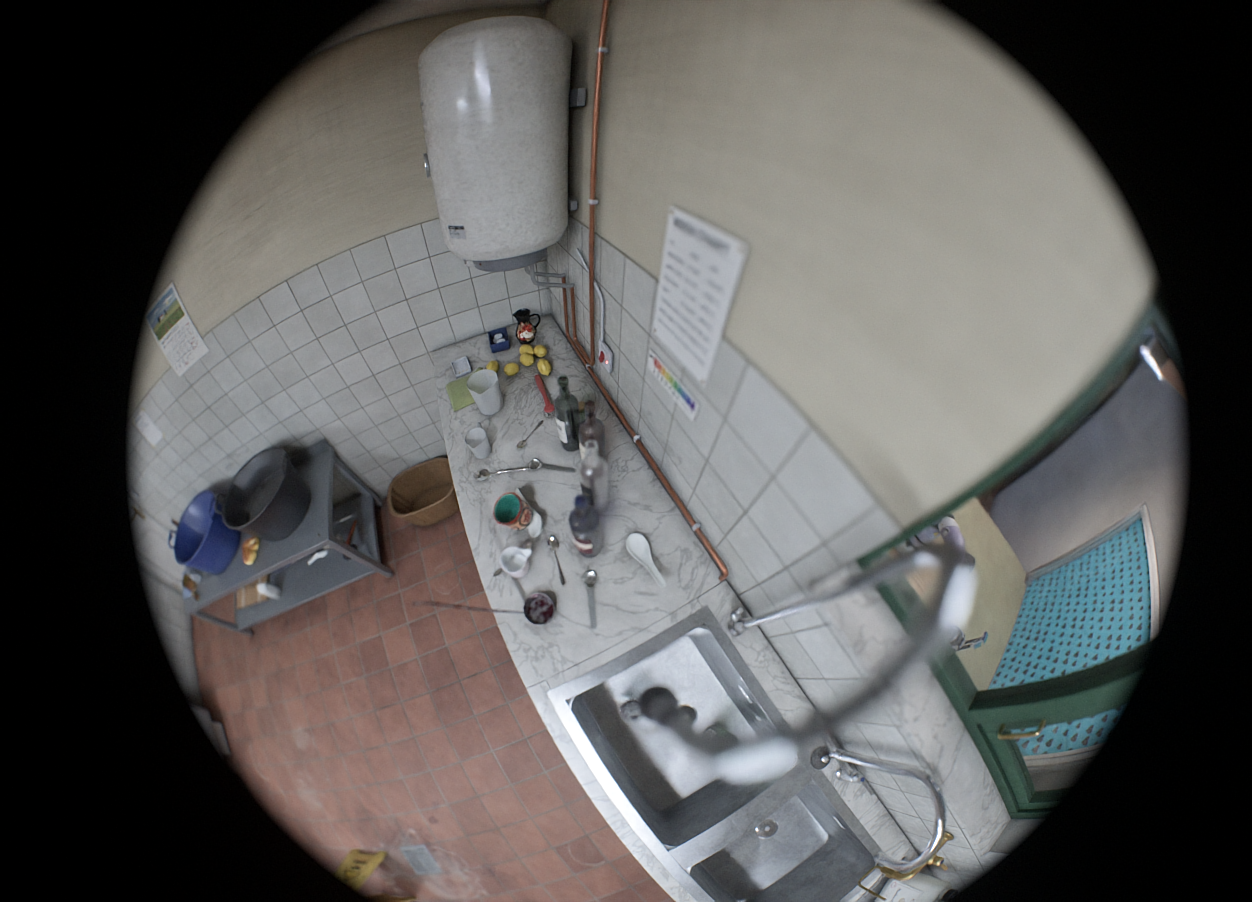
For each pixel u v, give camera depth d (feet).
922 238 0.714
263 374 2.536
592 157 1.974
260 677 2.685
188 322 1.150
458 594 4.989
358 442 4.462
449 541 5.512
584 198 2.538
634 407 3.372
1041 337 0.508
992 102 0.258
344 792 2.164
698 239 1.597
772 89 0.793
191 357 1.405
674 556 3.028
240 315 1.826
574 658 2.385
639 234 2.075
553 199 2.319
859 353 1.123
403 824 2.246
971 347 0.727
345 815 1.837
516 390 3.988
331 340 3.072
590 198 2.274
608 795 1.730
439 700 3.857
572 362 4.400
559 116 1.760
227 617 2.946
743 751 0.502
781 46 0.621
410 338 3.904
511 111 1.464
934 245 0.692
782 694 2.345
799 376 1.447
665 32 0.903
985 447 0.782
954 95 0.339
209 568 1.962
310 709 2.880
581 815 3.160
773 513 1.993
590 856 2.697
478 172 1.760
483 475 3.237
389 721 3.371
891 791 1.504
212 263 1.108
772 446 1.785
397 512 5.021
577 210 2.765
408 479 5.514
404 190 2.415
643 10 0.856
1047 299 0.450
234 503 2.475
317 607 4.072
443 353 4.276
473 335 4.539
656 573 2.757
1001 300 0.581
